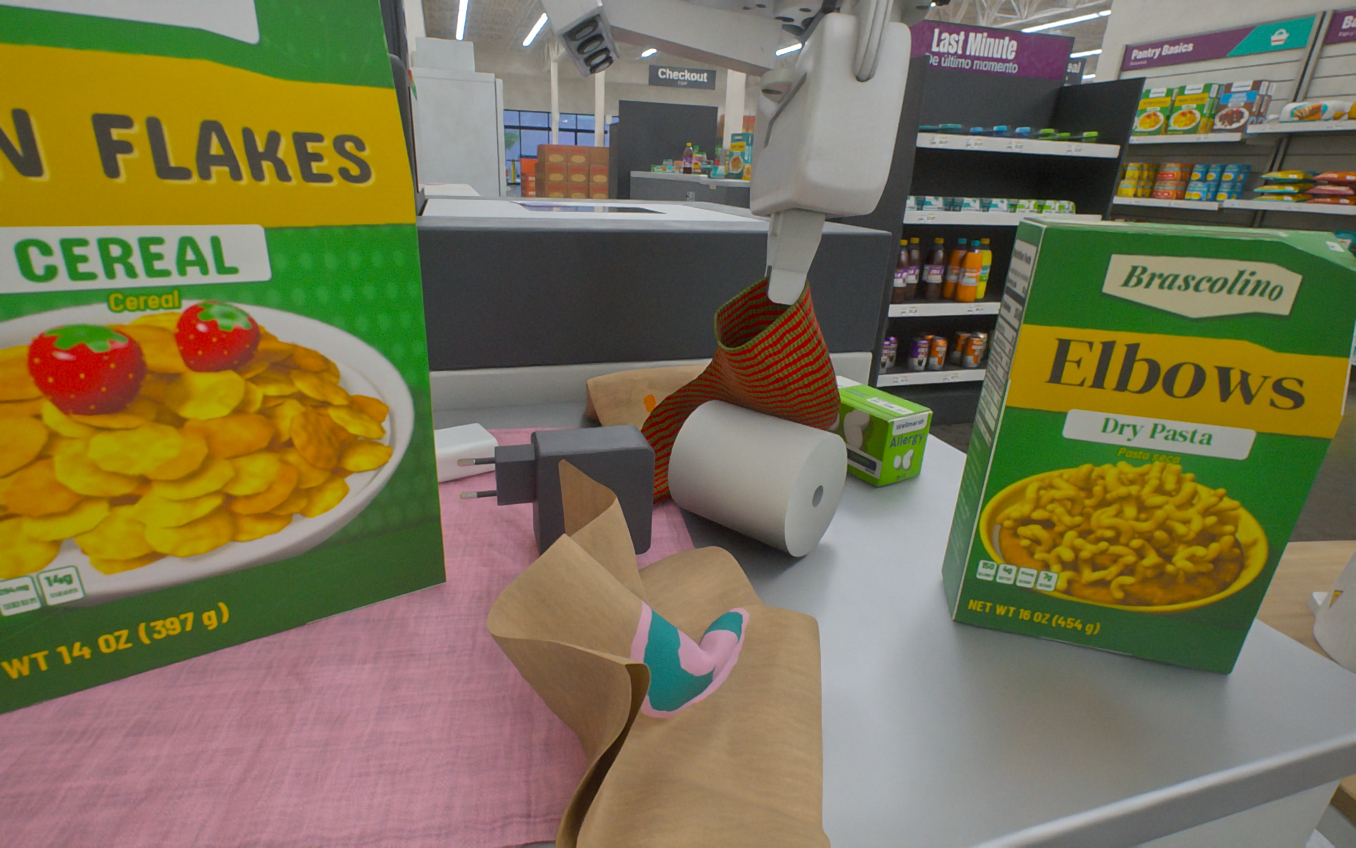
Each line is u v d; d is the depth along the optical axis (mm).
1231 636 291
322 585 301
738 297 366
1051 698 281
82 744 240
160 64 216
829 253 633
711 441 376
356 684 272
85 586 250
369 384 284
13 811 215
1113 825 233
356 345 276
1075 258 261
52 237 214
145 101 216
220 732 247
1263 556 277
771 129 410
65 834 208
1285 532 271
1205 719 273
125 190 220
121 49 210
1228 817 280
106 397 235
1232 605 287
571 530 299
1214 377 260
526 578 223
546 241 555
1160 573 290
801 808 225
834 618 326
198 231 235
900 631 318
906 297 2472
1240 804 256
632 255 579
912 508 438
